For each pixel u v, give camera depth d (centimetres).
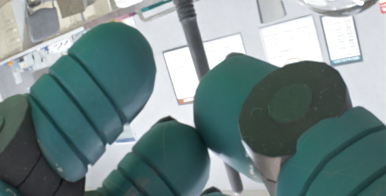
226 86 12.9
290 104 11.1
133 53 11.0
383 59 385.6
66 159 9.9
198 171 13.0
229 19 460.0
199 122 13.6
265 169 10.8
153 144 12.9
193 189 13.0
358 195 8.3
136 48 11.1
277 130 10.7
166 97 542.2
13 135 9.0
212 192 16.6
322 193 8.9
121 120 11.0
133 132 594.7
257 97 11.9
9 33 599.8
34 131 9.5
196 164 13.0
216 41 476.3
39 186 9.5
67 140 9.9
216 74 13.6
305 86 11.3
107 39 10.8
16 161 9.0
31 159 9.3
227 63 13.9
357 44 394.0
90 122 10.3
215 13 467.1
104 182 12.8
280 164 10.3
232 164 12.9
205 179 13.4
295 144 10.2
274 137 10.6
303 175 9.5
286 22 425.0
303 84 11.4
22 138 9.1
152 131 13.5
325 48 412.6
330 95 10.8
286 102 11.2
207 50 486.3
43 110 9.8
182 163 12.7
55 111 9.8
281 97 11.4
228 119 12.4
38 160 9.5
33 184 9.3
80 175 10.5
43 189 9.5
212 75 13.7
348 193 8.5
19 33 586.1
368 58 392.9
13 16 580.9
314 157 9.5
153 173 12.4
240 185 32.2
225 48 472.7
